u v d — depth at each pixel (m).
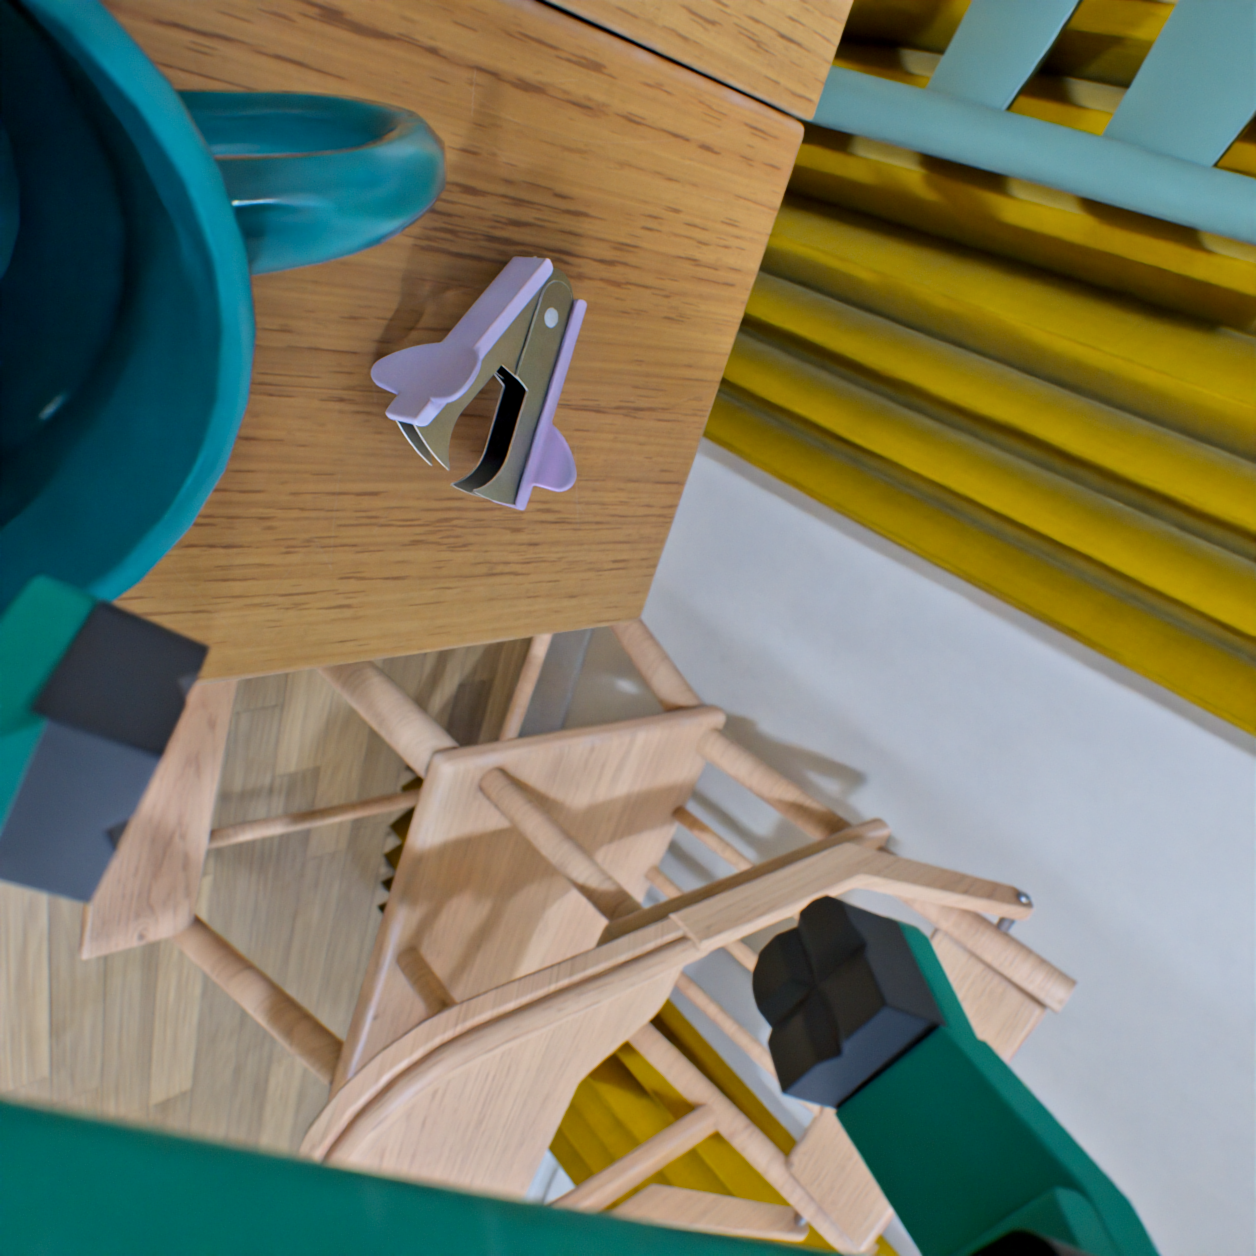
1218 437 0.658
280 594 0.229
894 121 0.546
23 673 0.063
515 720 1.109
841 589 1.086
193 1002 1.389
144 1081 1.408
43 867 0.069
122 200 0.129
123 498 0.114
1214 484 0.636
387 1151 0.421
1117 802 0.883
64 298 0.145
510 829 0.698
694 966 1.332
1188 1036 0.856
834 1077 0.101
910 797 1.048
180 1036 1.409
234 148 0.144
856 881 0.625
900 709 1.046
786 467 0.893
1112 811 0.888
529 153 0.211
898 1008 0.096
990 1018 0.677
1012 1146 0.092
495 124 0.202
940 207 0.766
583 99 0.212
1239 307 0.629
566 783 0.715
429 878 0.663
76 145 0.132
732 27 0.228
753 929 0.547
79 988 1.228
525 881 0.751
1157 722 0.850
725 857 0.825
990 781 0.976
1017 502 0.732
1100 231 0.660
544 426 0.230
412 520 0.244
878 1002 0.096
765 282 0.924
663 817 0.850
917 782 1.040
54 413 0.139
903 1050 0.100
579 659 1.428
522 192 0.215
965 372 0.766
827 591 1.101
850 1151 0.767
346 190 0.108
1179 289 0.655
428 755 0.633
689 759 0.825
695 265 0.262
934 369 0.773
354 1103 0.384
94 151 0.130
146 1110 1.446
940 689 1.008
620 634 0.914
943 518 0.812
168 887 0.825
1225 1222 0.847
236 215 0.096
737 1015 1.280
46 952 1.162
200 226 0.094
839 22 0.250
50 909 1.133
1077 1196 0.086
